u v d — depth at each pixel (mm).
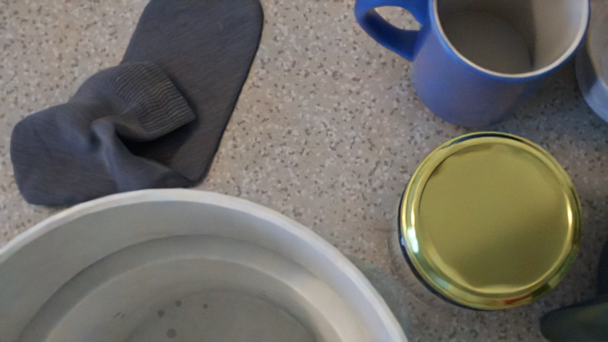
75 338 275
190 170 473
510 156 382
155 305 322
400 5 407
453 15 487
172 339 332
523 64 481
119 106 465
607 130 480
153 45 489
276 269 262
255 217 213
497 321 458
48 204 465
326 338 282
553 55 433
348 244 467
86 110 458
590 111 482
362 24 441
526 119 481
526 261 373
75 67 488
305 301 262
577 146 478
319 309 259
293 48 490
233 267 266
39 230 209
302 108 483
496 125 481
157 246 263
